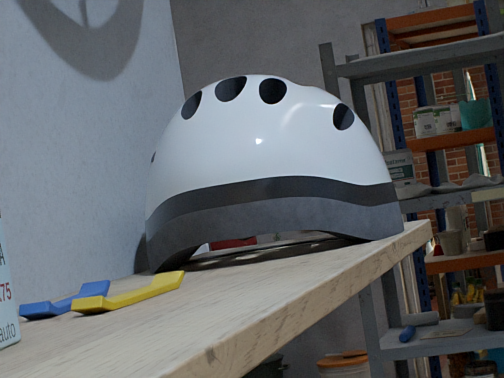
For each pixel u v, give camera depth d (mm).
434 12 3860
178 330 449
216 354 394
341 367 5655
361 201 826
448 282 4777
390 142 5964
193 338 415
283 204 786
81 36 891
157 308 563
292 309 504
